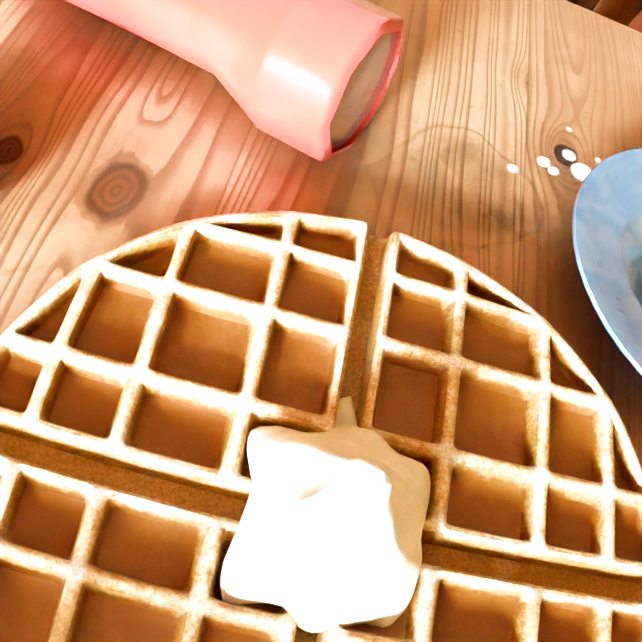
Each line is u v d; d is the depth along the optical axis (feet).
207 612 0.503
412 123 0.888
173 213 0.744
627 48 1.106
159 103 0.818
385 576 0.504
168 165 0.775
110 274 0.628
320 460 0.531
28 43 0.828
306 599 0.500
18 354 0.581
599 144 0.954
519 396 0.667
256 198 0.776
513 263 0.808
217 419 0.598
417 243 0.714
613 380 0.757
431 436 0.630
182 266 0.650
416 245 0.714
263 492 0.538
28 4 0.865
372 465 0.492
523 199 0.863
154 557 0.532
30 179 0.729
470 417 0.650
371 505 0.486
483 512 0.606
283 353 0.643
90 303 0.616
